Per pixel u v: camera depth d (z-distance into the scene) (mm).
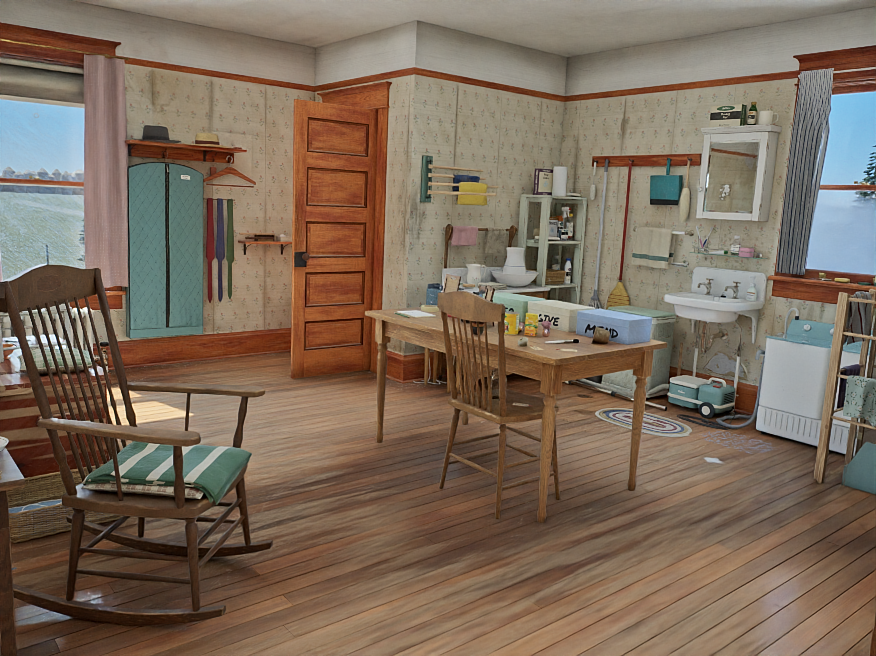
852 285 4447
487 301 3027
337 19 5174
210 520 2682
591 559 2850
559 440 4300
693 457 4110
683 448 4256
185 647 2184
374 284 5696
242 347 6158
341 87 5901
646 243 5534
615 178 5805
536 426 4555
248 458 2573
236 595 2481
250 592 2502
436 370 5507
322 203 5366
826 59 4493
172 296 5603
